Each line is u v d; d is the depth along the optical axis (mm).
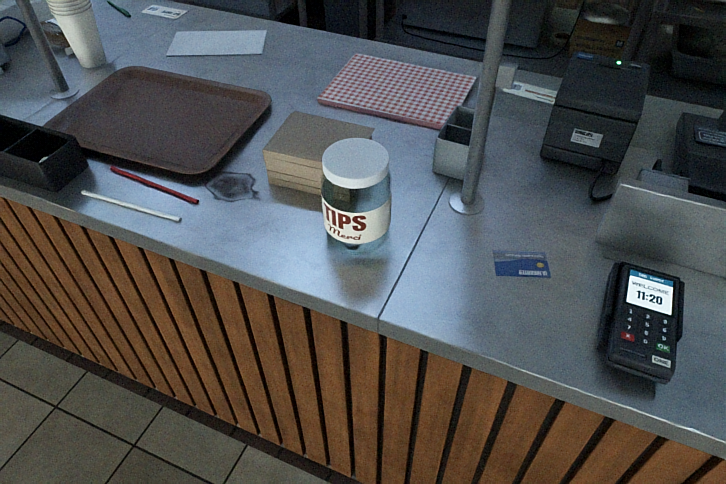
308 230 927
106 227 957
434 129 1128
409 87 1217
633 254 883
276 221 943
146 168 1047
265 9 3073
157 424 1641
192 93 1226
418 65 1311
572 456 883
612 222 861
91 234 1056
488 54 756
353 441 1273
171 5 1561
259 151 1081
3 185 1017
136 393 1712
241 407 1377
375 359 932
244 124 1112
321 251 893
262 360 1128
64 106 1200
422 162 1053
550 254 884
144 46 1390
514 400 842
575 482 937
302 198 984
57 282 1313
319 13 3605
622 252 882
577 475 918
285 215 953
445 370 865
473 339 773
